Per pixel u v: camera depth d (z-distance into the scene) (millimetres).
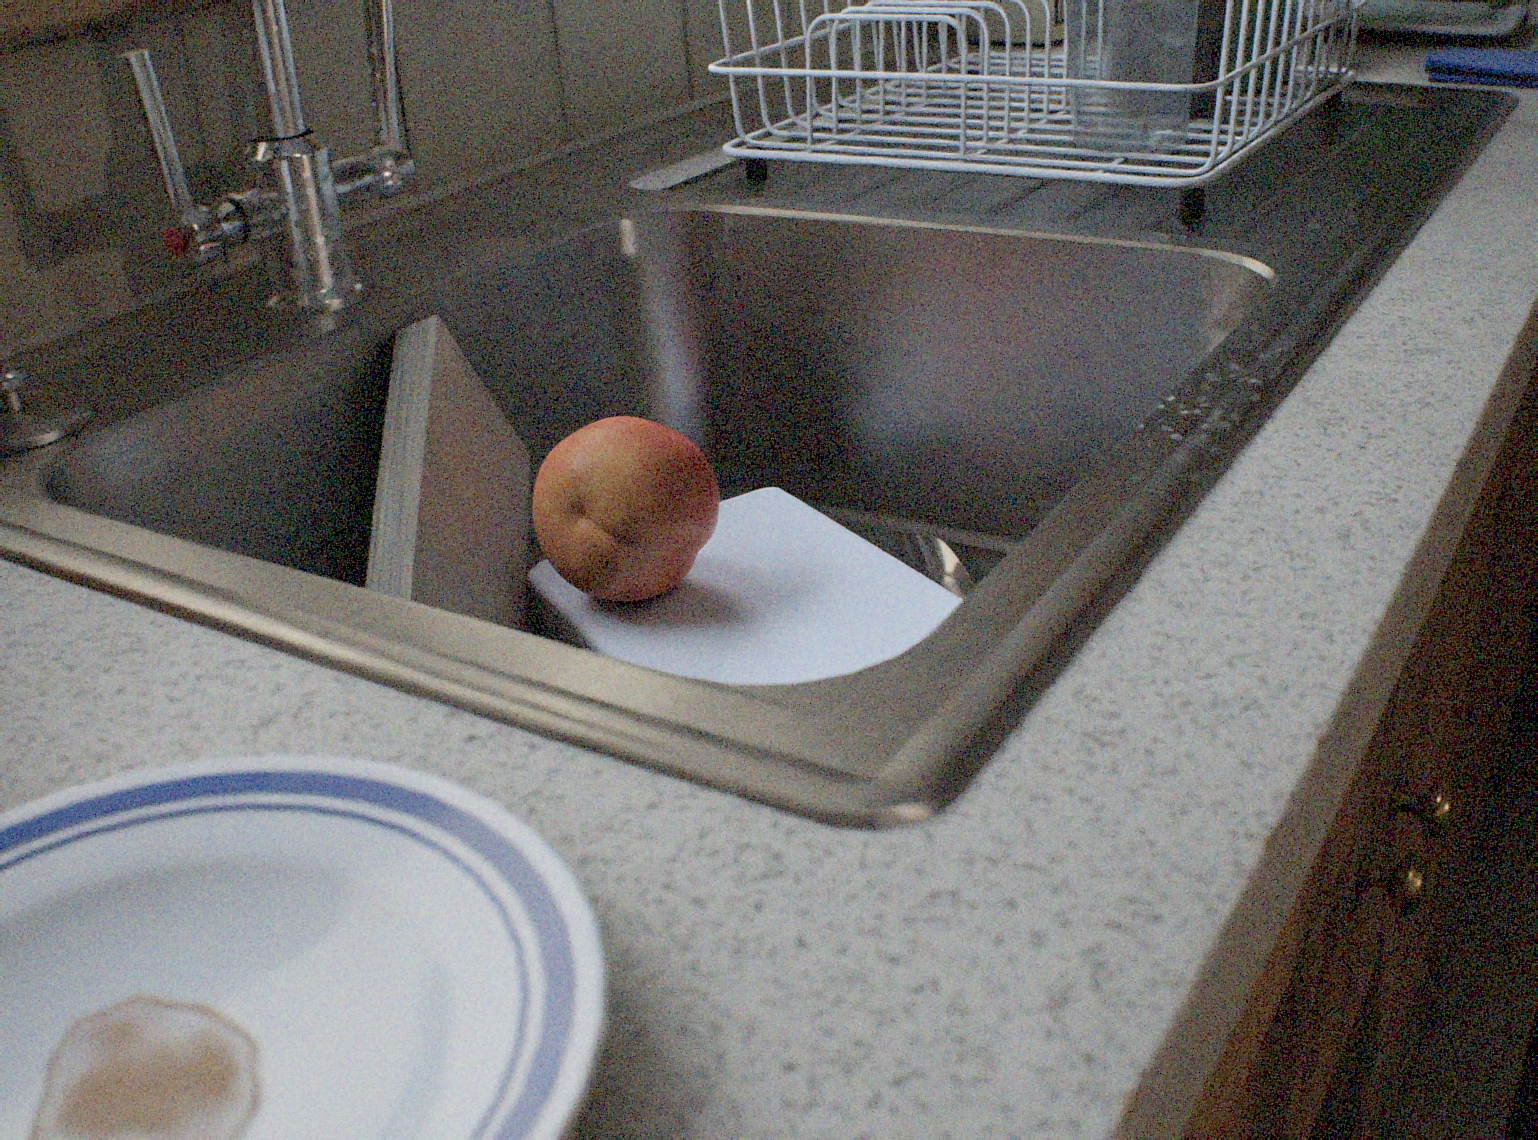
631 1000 299
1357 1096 1042
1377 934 915
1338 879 746
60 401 620
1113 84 759
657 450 676
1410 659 786
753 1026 290
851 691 392
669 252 879
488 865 313
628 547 670
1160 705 380
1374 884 777
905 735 372
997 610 424
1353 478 491
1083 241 756
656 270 881
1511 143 909
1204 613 419
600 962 280
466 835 321
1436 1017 1492
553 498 677
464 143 960
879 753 366
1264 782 348
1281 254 710
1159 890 317
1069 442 798
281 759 348
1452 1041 1461
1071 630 409
